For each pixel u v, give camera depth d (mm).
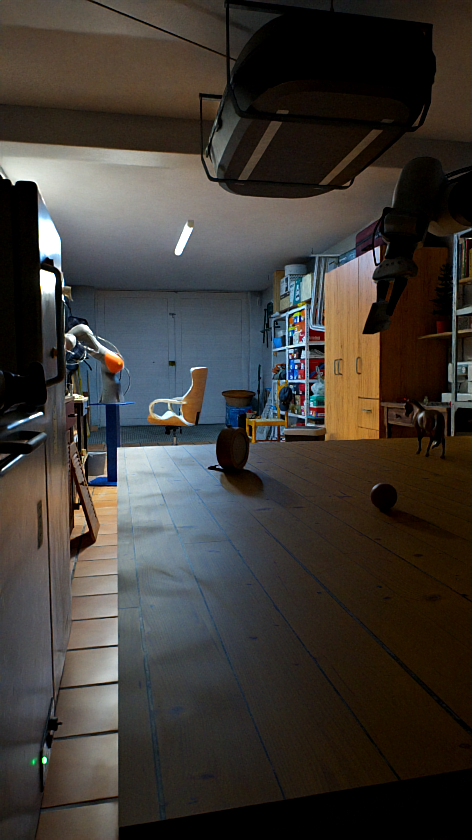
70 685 1797
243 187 3003
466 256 3883
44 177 4437
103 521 3901
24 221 1419
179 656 446
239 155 2579
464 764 318
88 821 1240
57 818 1250
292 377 7091
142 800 293
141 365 9947
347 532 802
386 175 3880
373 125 2278
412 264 1178
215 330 10167
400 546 733
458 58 2841
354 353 4797
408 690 394
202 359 10154
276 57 1970
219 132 2553
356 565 660
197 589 589
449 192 1180
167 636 482
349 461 1494
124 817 282
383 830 327
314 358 6623
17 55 2769
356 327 4744
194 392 6572
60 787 1345
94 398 9569
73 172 4338
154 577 627
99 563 3000
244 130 2327
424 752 329
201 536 790
